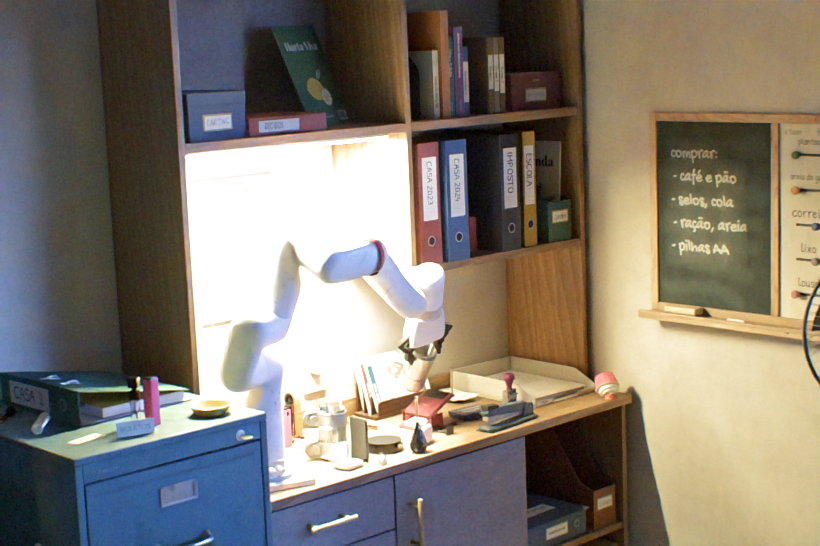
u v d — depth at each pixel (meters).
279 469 3.532
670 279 4.160
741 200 3.954
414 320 3.843
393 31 3.821
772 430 3.994
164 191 3.439
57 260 3.533
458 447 3.841
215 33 3.766
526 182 4.172
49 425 3.192
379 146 3.920
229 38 3.797
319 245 3.436
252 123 3.560
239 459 3.194
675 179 4.100
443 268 3.974
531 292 4.505
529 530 4.113
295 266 3.473
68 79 3.509
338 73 3.998
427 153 3.898
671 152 4.096
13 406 3.365
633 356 4.305
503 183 4.097
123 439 3.054
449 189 3.958
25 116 3.444
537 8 4.332
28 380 3.297
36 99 3.458
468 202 4.187
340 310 4.140
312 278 4.062
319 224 4.061
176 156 3.385
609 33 4.205
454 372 4.408
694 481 4.208
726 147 3.965
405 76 3.820
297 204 4.004
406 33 3.809
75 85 3.523
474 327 4.503
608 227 4.305
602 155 4.284
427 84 3.953
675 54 4.052
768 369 3.976
